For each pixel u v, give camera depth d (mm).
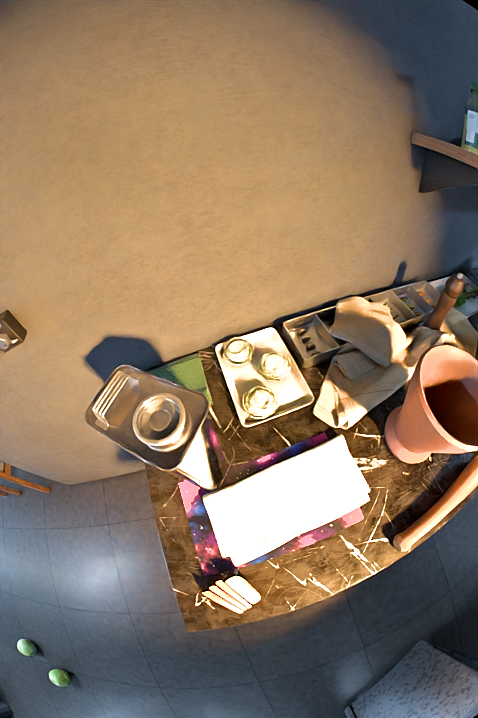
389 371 505
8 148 158
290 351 603
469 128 156
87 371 584
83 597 843
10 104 102
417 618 510
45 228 291
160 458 254
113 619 766
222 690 446
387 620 576
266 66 173
